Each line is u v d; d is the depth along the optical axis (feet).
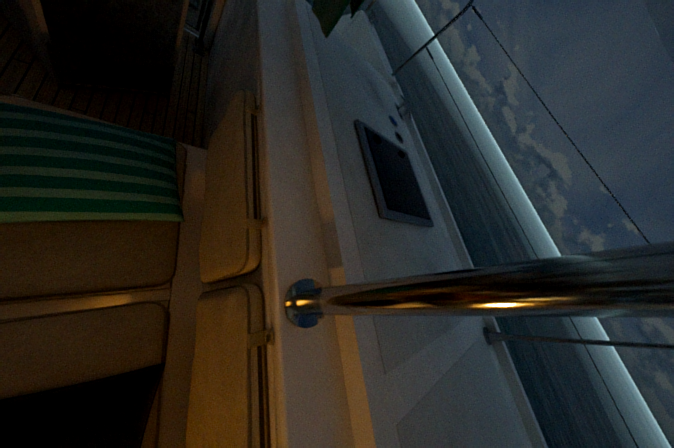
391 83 5.126
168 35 3.401
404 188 2.918
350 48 4.053
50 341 1.465
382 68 4.981
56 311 1.757
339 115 2.632
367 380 1.406
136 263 2.059
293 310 1.424
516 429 2.570
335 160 2.182
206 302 1.839
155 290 2.220
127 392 1.421
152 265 2.135
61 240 1.803
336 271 1.714
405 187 2.957
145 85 3.990
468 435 1.896
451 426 1.788
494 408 2.405
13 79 3.025
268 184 1.741
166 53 3.643
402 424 1.453
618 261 0.527
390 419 1.409
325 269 1.782
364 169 2.525
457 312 0.775
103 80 3.679
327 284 1.735
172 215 2.207
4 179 1.526
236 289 1.536
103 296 1.961
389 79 5.015
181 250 2.504
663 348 2.062
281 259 1.541
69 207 1.703
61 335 1.505
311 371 1.373
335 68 3.145
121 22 2.969
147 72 3.841
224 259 1.719
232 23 3.846
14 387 1.312
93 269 1.861
